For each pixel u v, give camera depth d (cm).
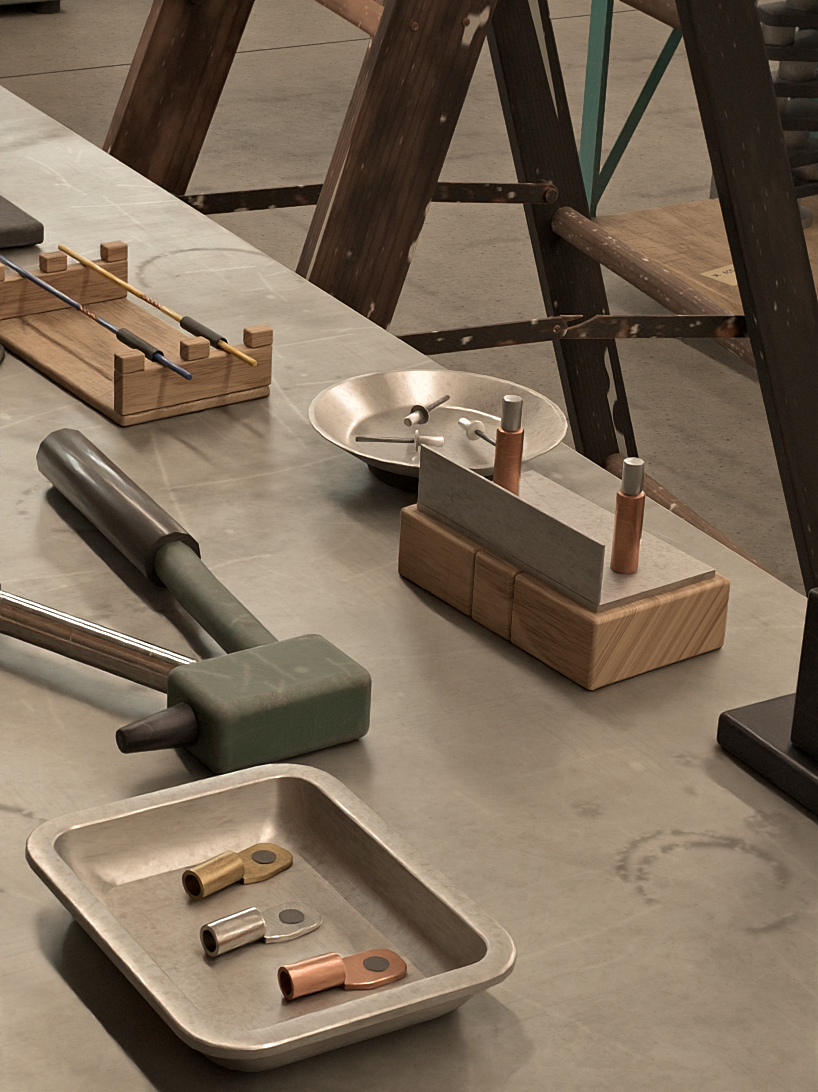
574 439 277.1
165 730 95.6
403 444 120.5
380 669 104.2
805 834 94.8
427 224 435.3
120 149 239.6
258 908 88.1
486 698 102.5
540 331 219.3
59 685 101.8
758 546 331.7
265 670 97.6
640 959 87.3
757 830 94.9
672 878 91.8
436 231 432.4
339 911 88.2
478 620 107.9
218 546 113.3
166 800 90.4
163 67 237.7
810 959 87.8
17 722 99.1
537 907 89.7
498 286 410.8
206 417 125.7
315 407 120.8
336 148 204.2
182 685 96.8
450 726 100.4
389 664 104.6
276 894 88.9
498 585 106.3
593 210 404.5
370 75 201.5
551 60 253.6
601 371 272.4
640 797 96.5
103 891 88.5
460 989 81.6
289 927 86.7
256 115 484.9
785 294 223.9
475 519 107.4
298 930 86.6
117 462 120.5
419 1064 81.6
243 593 109.5
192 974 84.6
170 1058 81.3
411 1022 82.6
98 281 136.2
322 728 97.6
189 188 445.7
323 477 120.2
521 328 218.4
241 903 88.3
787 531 336.1
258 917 85.9
